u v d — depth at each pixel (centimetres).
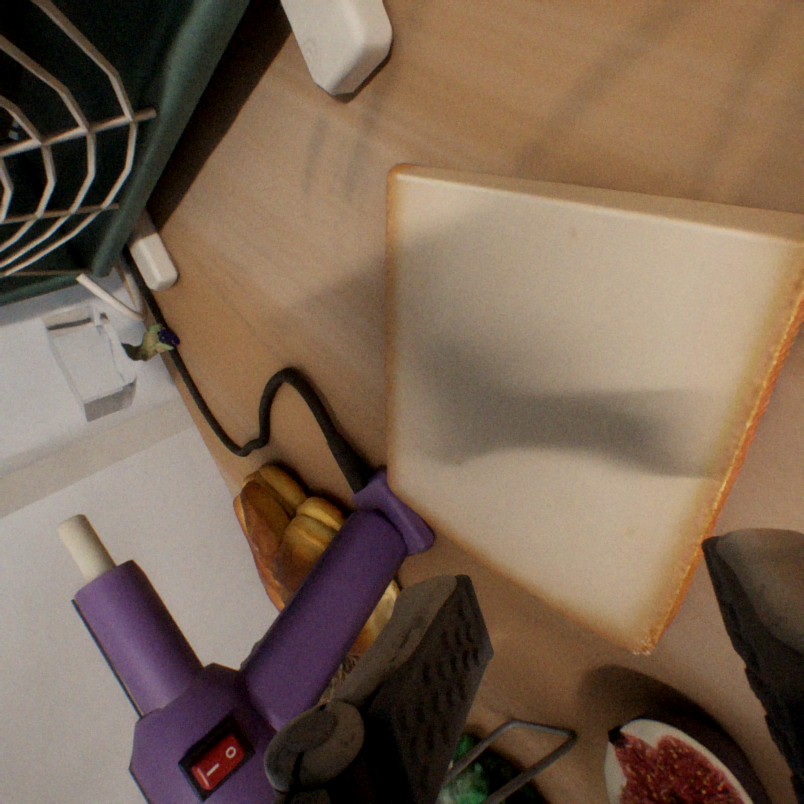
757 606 6.0
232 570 58.3
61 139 19.2
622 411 13.4
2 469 47.1
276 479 35.3
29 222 25.5
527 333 14.7
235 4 15.4
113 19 19.2
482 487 18.9
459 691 8.0
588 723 23.4
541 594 18.8
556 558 17.5
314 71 16.0
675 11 10.4
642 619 15.7
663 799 17.4
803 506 12.7
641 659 19.2
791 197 10.4
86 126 19.1
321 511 31.6
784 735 5.1
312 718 6.4
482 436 17.8
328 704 6.7
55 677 48.5
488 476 18.4
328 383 27.6
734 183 10.9
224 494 58.3
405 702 6.7
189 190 29.8
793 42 9.4
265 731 20.7
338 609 23.3
